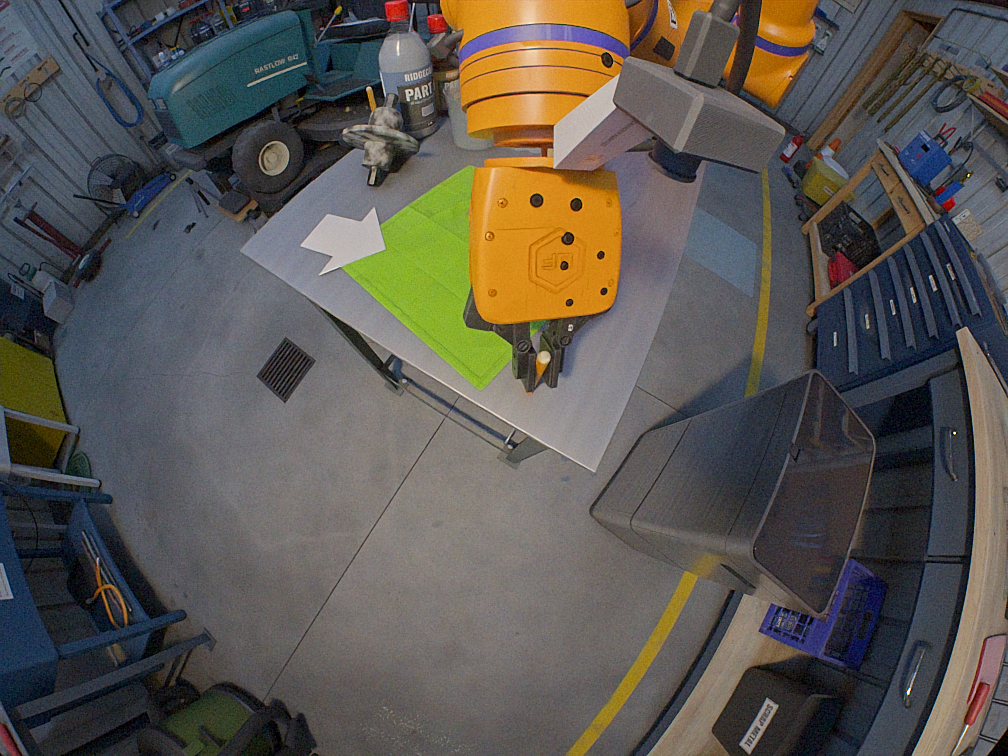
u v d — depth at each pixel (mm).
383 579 901
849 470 343
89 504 830
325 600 856
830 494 331
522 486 1033
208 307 1255
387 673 771
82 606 493
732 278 1394
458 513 995
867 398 648
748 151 55
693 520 470
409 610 867
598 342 345
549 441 306
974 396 254
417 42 327
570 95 114
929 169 548
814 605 268
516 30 97
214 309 1251
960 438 278
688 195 454
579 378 330
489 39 104
